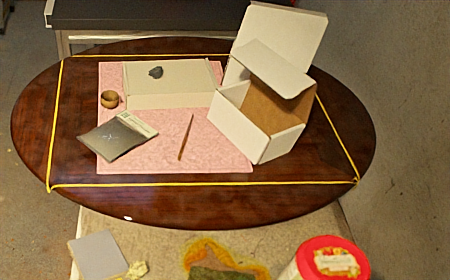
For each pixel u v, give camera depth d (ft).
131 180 2.273
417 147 3.815
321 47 5.856
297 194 2.208
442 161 3.504
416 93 3.863
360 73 4.825
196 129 2.522
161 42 3.189
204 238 2.193
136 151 2.399
